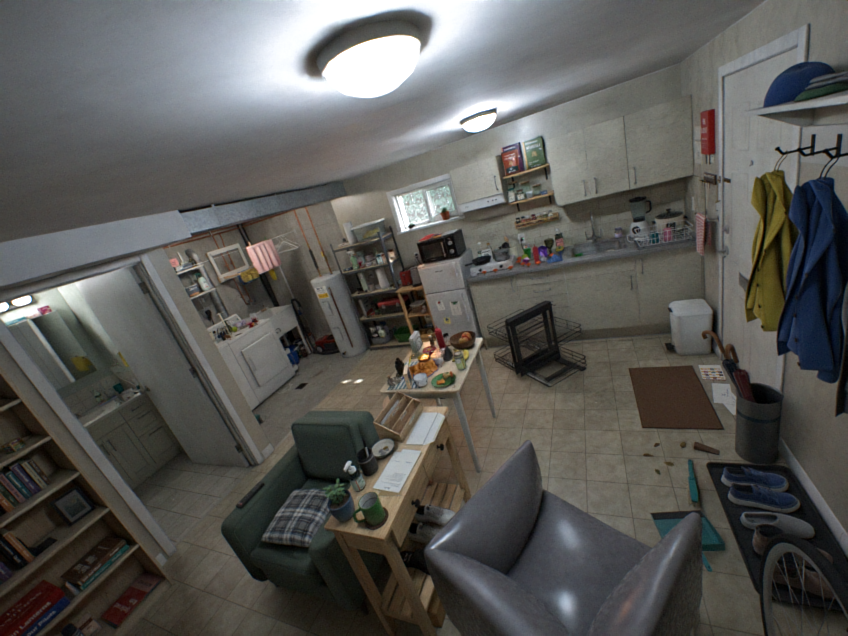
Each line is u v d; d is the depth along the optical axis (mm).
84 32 503
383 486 1539
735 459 2035
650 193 3377
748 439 1945
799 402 1754
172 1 498
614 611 1004
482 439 2782
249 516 1939
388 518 1384
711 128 2381
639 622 939
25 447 1838
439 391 2236
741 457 2026
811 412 1659
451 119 2284
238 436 3188
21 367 2007
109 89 674
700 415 2385
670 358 3035
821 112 1335
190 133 1055
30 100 626
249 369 4361
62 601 1876
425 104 1632
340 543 1485
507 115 2955
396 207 4409
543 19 1011
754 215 1975
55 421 2117
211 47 642
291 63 805
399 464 1636
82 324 3587
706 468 2036
